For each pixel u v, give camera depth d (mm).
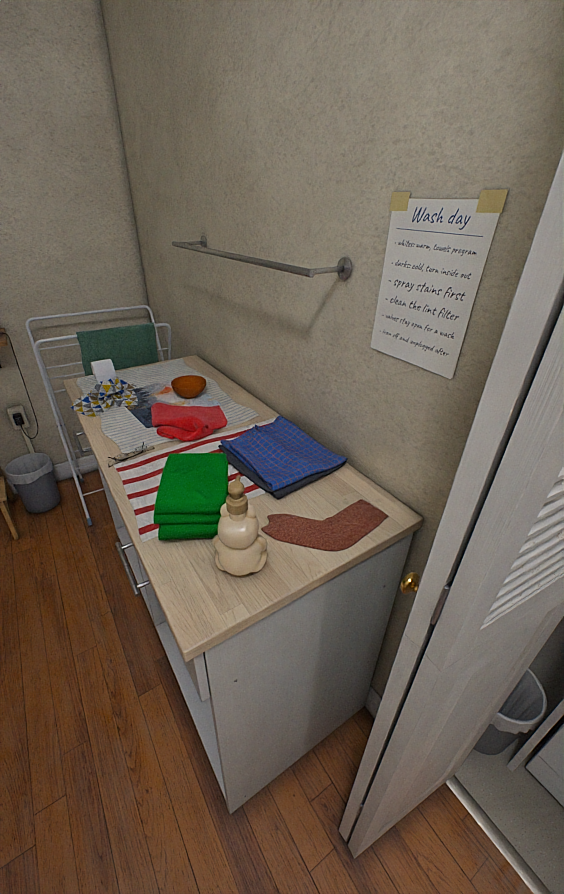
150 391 1381
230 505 621
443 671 496
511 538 374
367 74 659
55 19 1486
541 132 484
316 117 778
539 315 286
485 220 564
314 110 777
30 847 1003
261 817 1053
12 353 1910
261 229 1046
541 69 467
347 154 740
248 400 1328
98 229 1867
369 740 717
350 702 1182
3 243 1703
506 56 492
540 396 301
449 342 668
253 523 649
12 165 1606
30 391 2031
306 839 1017
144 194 1720
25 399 2035
